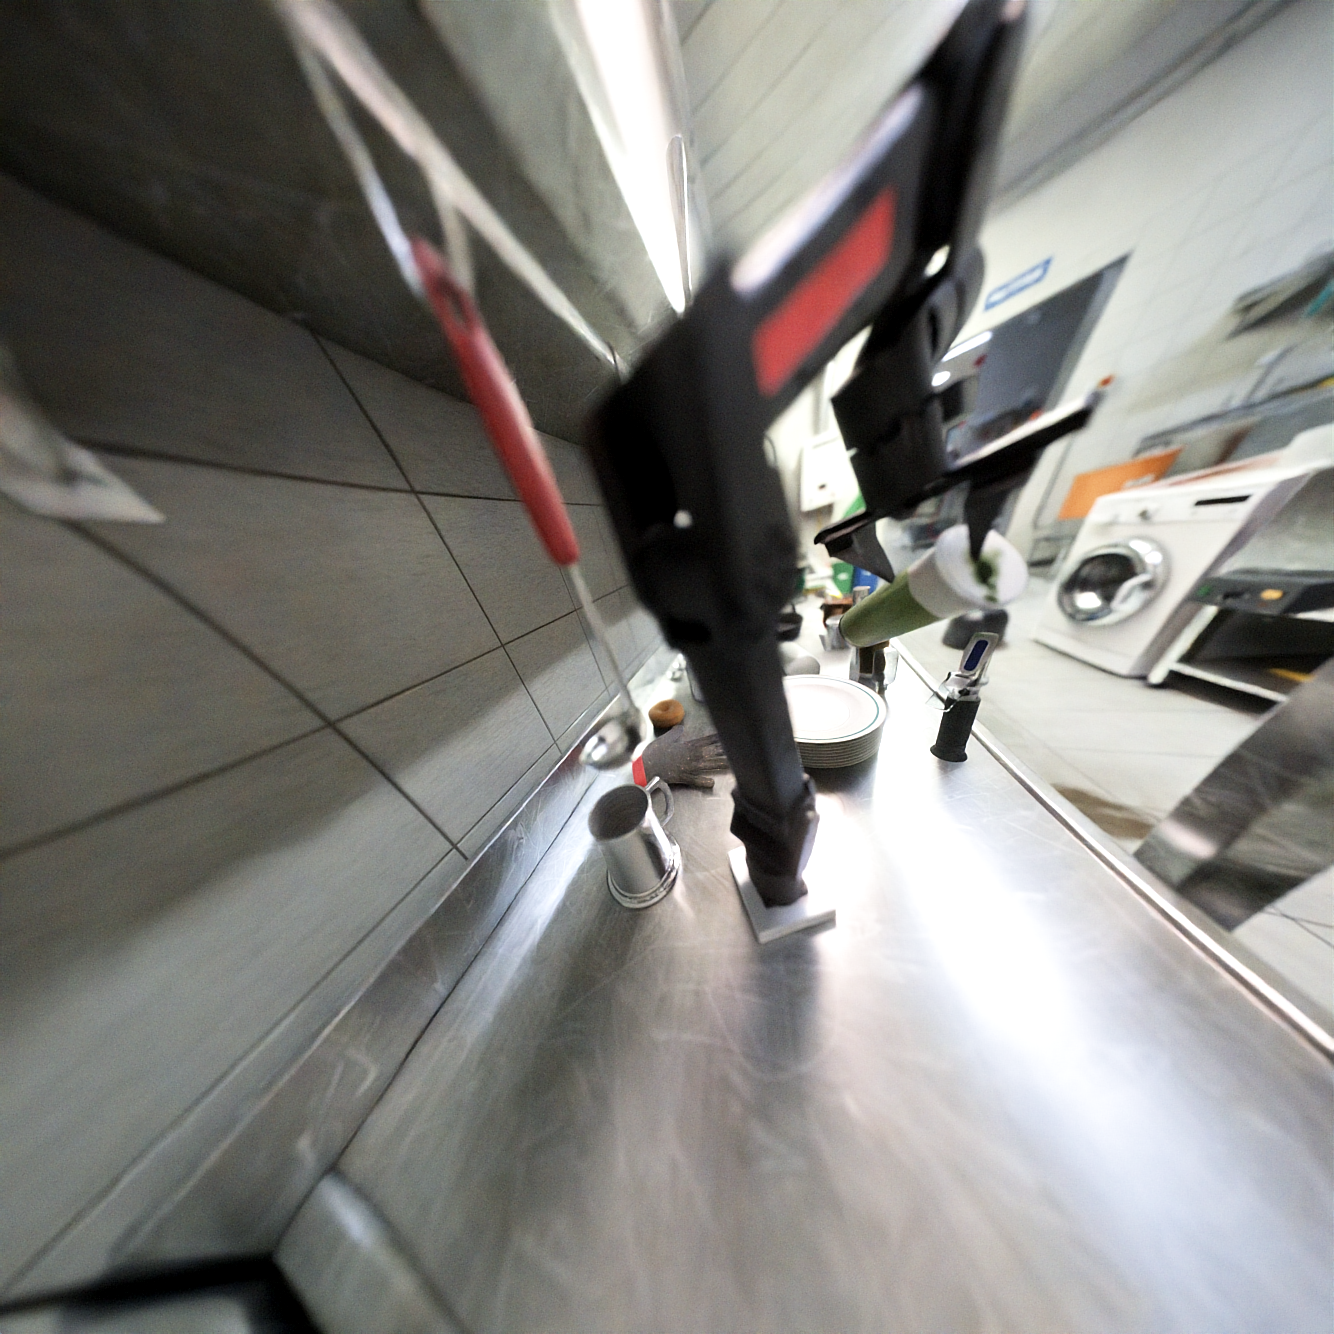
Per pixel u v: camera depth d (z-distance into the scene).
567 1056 0.281
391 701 0.318
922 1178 0.213
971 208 0.184
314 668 0.274
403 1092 0.297
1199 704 1.488
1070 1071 0.235
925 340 0.218
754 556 0.125
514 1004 0.321
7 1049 0.200
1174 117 2.332
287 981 0.265
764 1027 0.267
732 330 0.093
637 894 0.365
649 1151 0.236
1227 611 1.421
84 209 0.228
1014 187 2.481
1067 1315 0.191
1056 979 0.266
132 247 0.242
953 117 0.165
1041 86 2.208
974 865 0.335
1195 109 2.318
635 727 0.264
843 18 1.570
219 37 0.179
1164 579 1.540
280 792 0.257
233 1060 0.250
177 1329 0.230
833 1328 0.193
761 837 0.321
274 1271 0.289
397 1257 0.238
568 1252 0.221
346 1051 0.278
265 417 0.269
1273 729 0.261
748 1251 0.207
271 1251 0.279
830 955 0.294
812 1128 0.229
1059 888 0.312
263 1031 0.259
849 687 0.554
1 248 0.214
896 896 0.323
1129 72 2.310
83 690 0.206
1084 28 2.067
